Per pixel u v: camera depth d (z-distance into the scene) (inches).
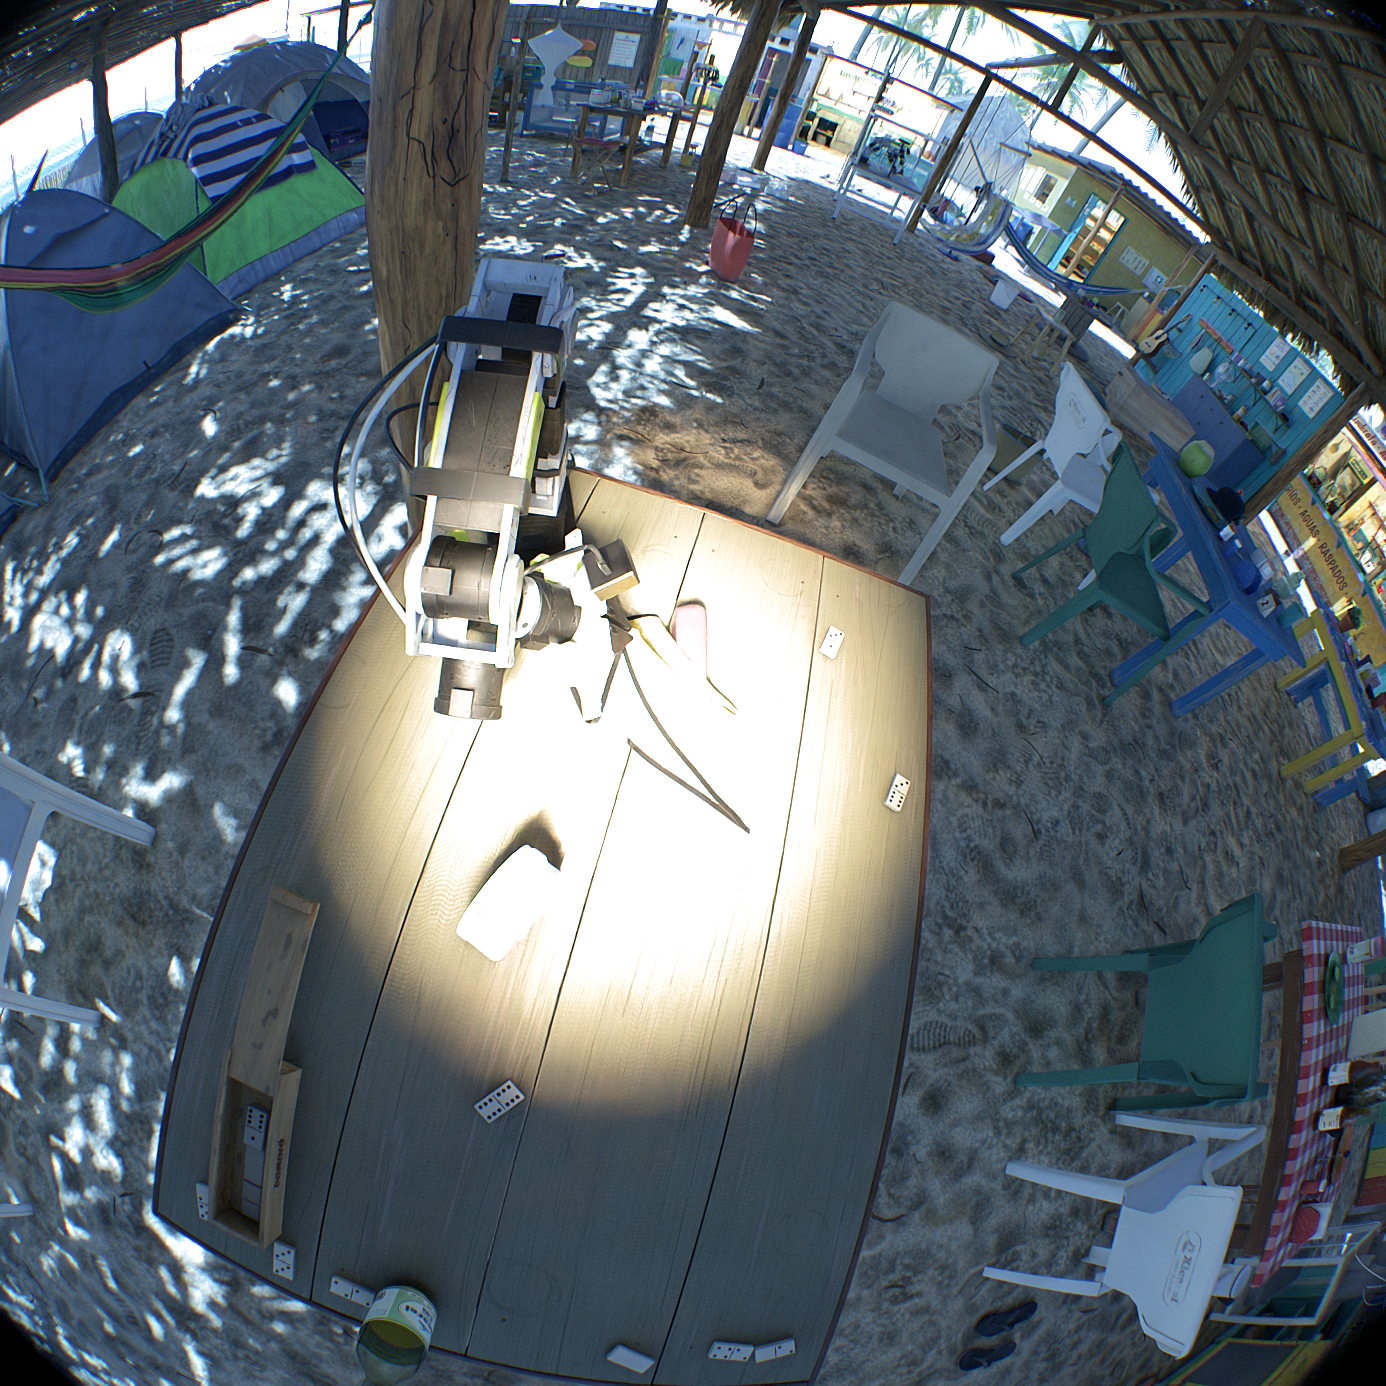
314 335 78.24
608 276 108.21
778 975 22.48
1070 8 82.92
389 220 28.23
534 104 165.32
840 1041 21.50
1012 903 59.23
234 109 58.02
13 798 22.36
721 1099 19.32
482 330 13.22
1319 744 109.99
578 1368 11.15
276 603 54.52
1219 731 89.81
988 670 76.44
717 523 34.28
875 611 34.09
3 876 19.38
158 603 49.53
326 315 82.10
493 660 16.60
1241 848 75.67
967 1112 45.68
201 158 56.64
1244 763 88.29
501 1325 11.79
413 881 20.69
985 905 58.27
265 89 88.27
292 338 76.85
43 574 44.73
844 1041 21.53
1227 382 161.70
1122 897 63.50
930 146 283.54
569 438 77.54
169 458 58.93
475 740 24.27
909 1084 46.53
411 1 14.30
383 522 62.75
